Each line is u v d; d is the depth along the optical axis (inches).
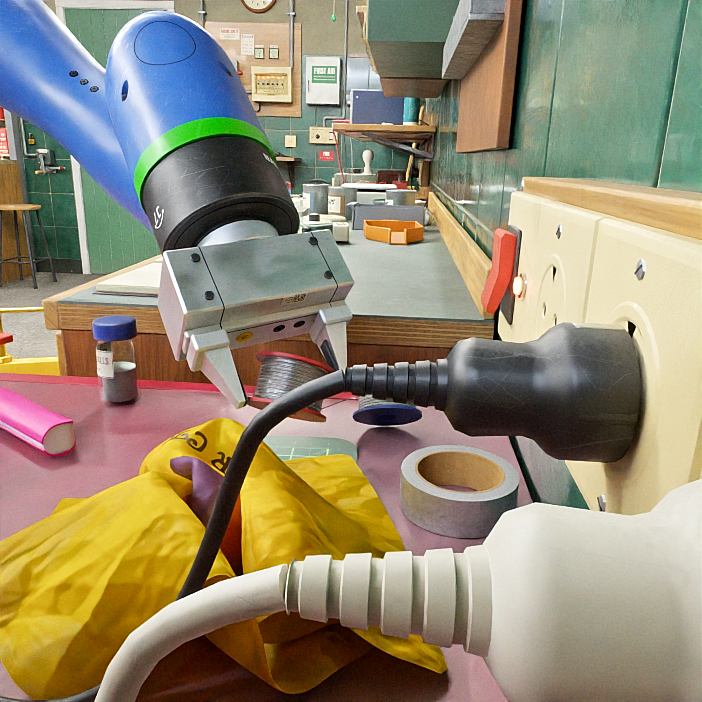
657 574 2.95
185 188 15.81
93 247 206.96
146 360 25.66
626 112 10.70
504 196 24.13
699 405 4.83
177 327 15.41
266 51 184.51
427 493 14.14
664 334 5.49
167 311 16.03
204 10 183.16
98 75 23.87
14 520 14.34
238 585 3.44
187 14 183.83
